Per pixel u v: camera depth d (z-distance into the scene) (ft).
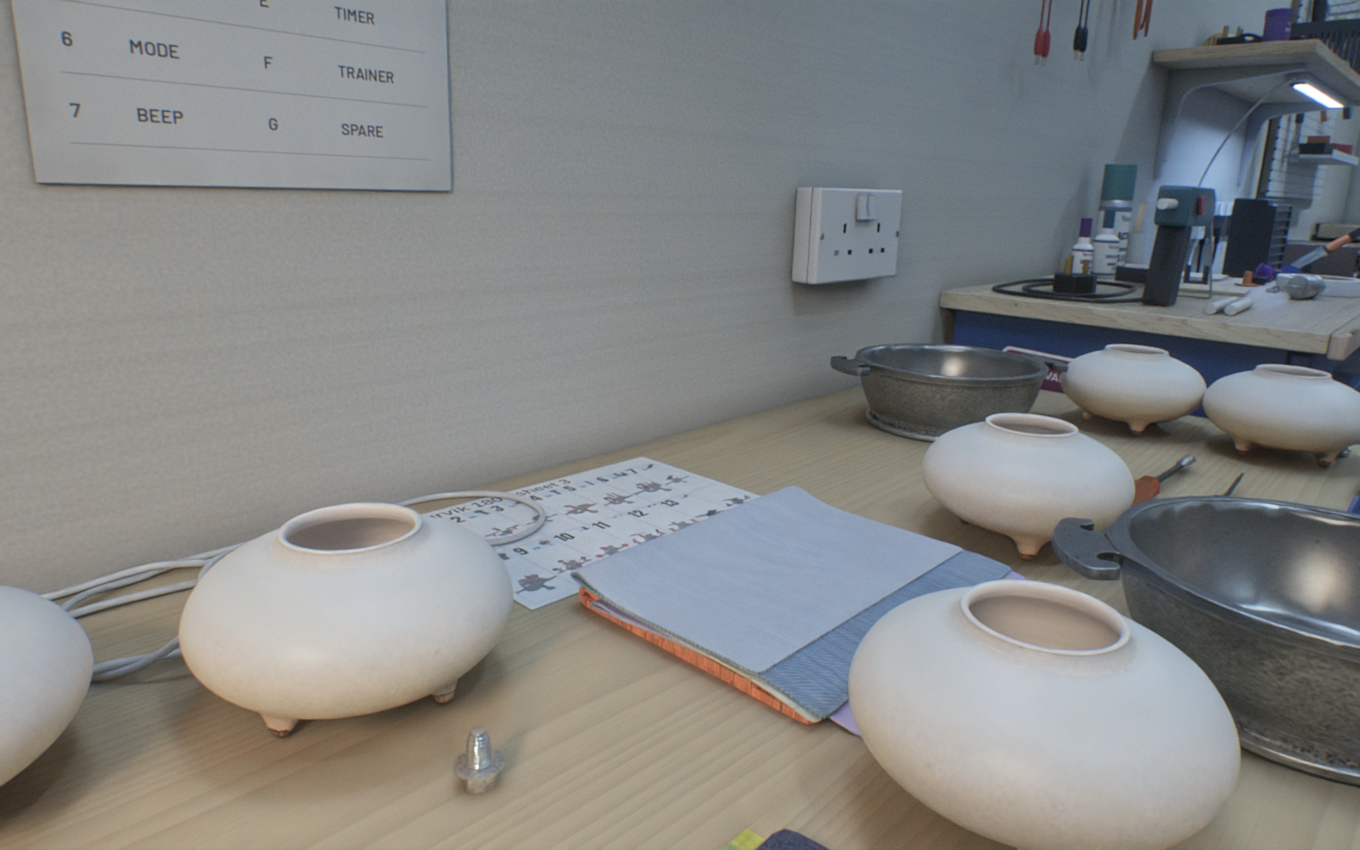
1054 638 1.137
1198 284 3.913
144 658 1.182
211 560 1.504
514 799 0.989
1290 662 1.042
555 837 0.934
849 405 2.843
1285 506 1.450
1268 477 2.245
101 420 1.417
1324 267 6.595
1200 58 4.678
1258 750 1.108
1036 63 3.451
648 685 1.222
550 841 0.928
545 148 1.962
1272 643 1.050
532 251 1.986
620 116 2.106
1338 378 3.372
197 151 1.440
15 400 1.328
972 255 3.638
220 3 1.427
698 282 2.418
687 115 2.272
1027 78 3.724
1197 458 2.389
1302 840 0.967
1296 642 1.025
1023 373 2.680
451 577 1.080
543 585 1.508
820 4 2.597
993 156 3.618
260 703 0.973
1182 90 5.070
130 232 1.400
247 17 1.460
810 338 2.870
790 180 2.641
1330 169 9.996
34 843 0.902
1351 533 1.409
